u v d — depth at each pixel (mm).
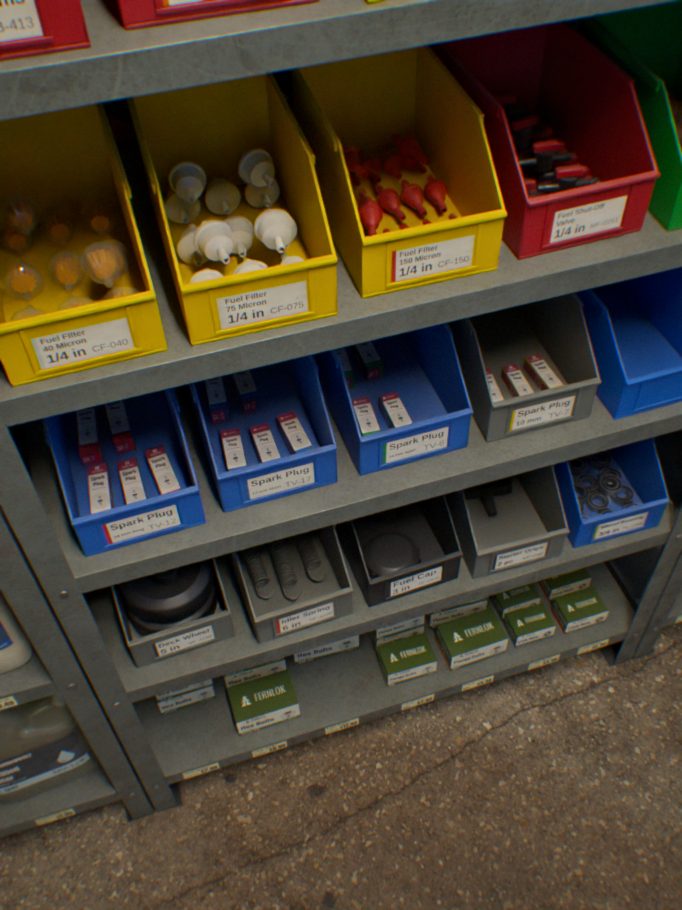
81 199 949
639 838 1480
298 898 1433
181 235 889
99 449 1095
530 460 1111
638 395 1109
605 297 1284
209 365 835
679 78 1066
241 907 1427
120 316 782
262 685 1488
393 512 1371
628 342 1222
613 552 1358
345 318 850
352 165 942
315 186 803
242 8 638
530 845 1477
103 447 1121
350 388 1175
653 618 1580
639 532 1364
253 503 1060
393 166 980
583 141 981
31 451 1125
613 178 945
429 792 1537
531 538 1279
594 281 913
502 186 888
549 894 1428
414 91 987
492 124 874
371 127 1004
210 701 1526
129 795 1439
